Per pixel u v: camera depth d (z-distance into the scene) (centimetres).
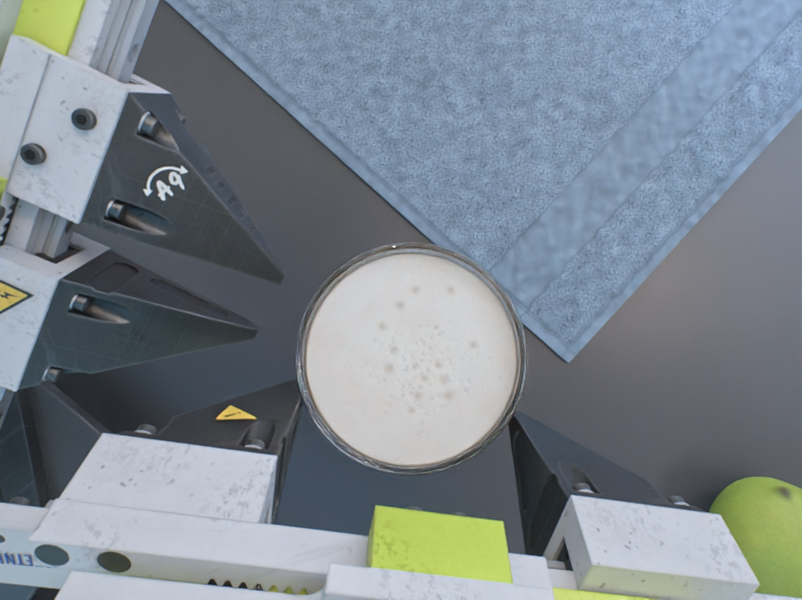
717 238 37.0
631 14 38.4
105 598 10.5
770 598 14.4
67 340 18.4
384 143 39.0
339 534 12.4
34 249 18.5
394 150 38.9
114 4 16.2
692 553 13.9
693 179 37.1
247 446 14.7
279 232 39.5
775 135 36.9
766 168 37.1
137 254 40.3
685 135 37.3
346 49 39.9
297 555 11.8
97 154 16.3
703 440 36.0
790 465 35.4
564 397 36.9
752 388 36.0
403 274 20.4
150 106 17.0
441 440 19.4
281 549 11.9
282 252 39.4
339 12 40.2
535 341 37.4
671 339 36.7
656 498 15.9
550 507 16.3
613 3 38.5
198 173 17.7
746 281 36.6
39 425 34.9
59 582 13.2
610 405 36.6
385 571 10.8
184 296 20.7
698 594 13.7
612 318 37.1
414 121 39.0
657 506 15.4
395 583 10.6
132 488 12.6
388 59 39.5
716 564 13.8
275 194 39.8
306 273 39.1
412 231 38.8
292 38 40.3
